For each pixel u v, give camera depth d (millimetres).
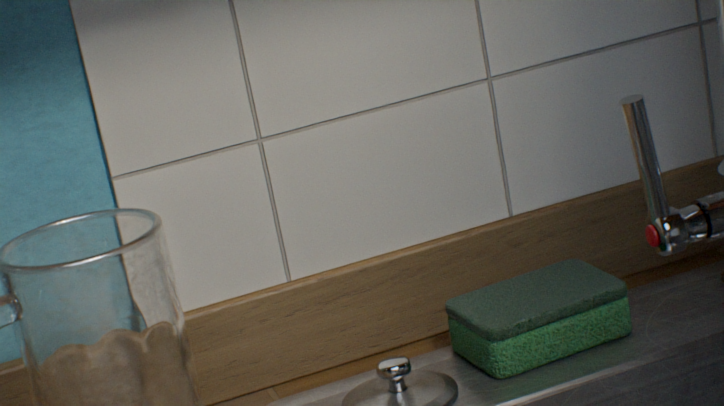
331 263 933
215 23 876
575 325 883
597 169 979
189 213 896
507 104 948
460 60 931
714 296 933
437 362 915
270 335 922
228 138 894
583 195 980
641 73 974
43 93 862
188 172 890
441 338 956
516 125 953
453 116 938
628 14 961
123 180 879
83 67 866
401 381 863
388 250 943
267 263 919
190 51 875
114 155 874
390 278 940
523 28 940
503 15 934
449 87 932
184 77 877
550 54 950
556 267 937
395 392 864
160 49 869
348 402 869
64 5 855
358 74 911
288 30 891
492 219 962
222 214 903
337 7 898
